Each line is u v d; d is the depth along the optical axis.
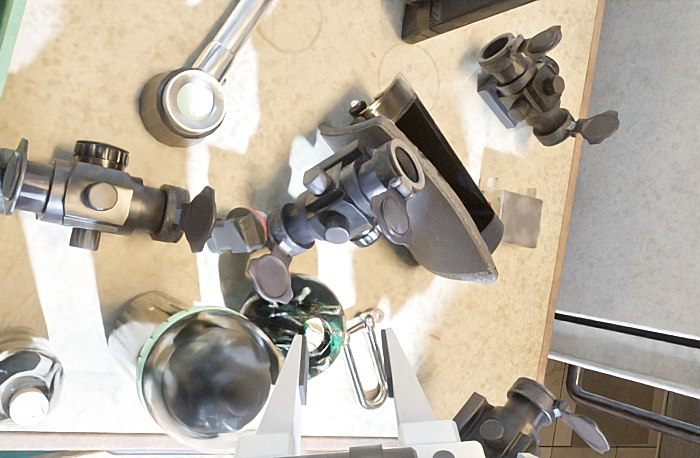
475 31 0.528
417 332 0.509
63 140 0.365
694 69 0.619
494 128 0.544
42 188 0.319
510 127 0.545
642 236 0.632
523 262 0.570
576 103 0.599
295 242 0.394
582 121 0.517
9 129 0.350
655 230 0.621
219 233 0.399
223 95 0.374
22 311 0.357
